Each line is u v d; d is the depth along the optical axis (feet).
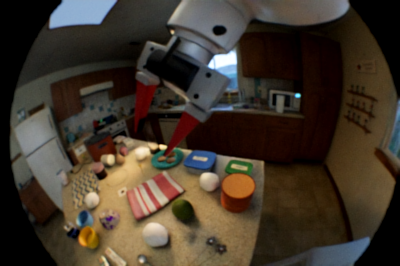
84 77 3.991
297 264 1.176
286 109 4.574
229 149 6.263
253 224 0.902
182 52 0.327
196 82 0.383
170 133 7.586
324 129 3.861
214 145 6.559
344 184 2.258
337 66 2.276
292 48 3.417
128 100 8.643
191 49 0.322
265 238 2.454
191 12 0.217
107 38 3.054
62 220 1.691
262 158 5.656
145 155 2.202
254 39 4.008
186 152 2.329
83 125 5.143
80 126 4.919
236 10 0.215
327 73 2.764
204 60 0.370
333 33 1.693
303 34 2.511
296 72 3.878
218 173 1.703
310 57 2.909
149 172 1.821
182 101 8.369
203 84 0.379
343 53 1.716
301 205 3.078
